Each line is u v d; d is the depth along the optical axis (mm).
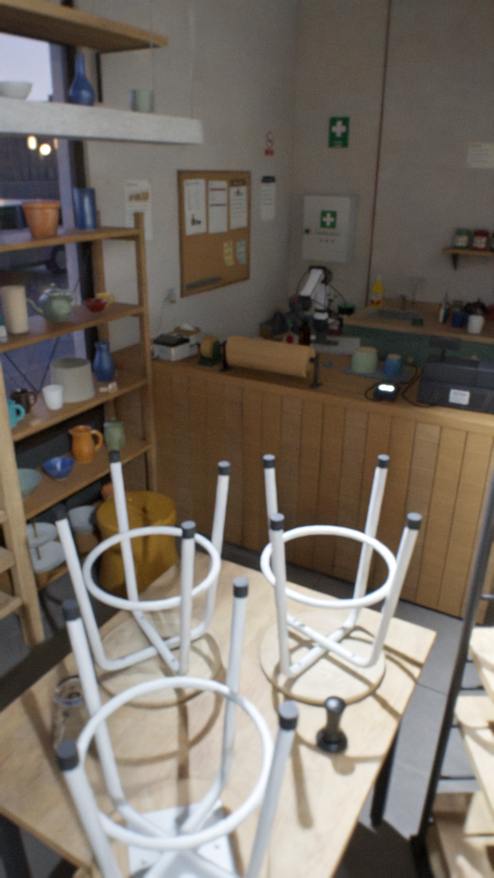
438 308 4070
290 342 3147
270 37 3831
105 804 1106
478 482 2397
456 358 2496
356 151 4188
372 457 2593
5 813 1102
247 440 2890
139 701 1313
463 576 2571
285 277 4729
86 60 2607
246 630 1548
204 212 3593
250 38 3643
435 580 2645
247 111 3786
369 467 2617
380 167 4147
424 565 2647
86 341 3061
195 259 3618
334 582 2906
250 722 1284
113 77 2765
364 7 3839
